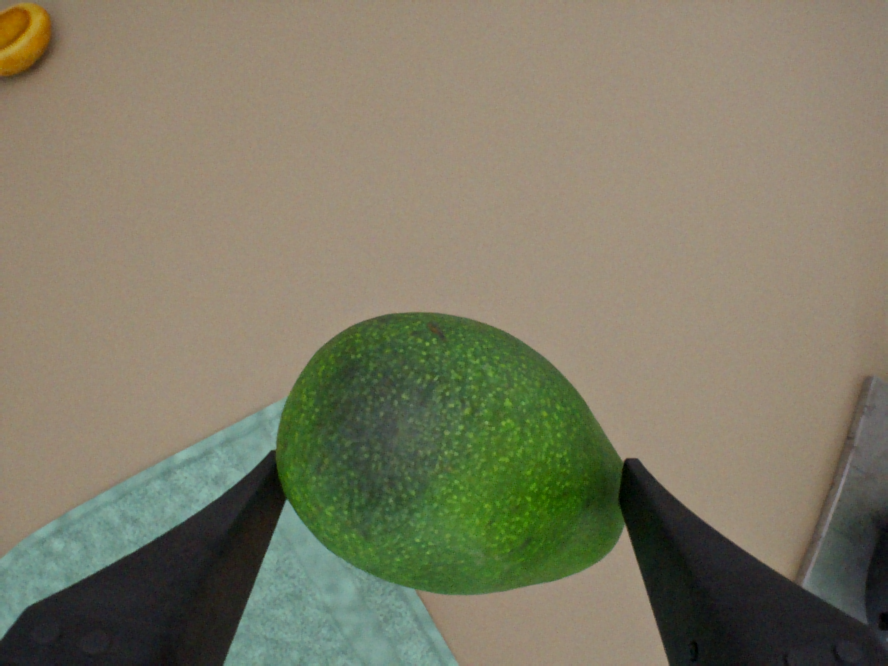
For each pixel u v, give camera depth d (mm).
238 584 113
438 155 499
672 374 485
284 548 435
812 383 494
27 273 455
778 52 552
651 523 122
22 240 459
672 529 113
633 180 510
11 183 466
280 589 429
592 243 497
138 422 444
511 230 493
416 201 491
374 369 122
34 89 481
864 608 449
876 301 514
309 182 486
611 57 530
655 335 489
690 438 477
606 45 532
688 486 470
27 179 468
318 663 422
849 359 502
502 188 499
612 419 474
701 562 100
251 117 492
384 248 482
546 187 502
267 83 498
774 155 529
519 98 514
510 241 492
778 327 500
